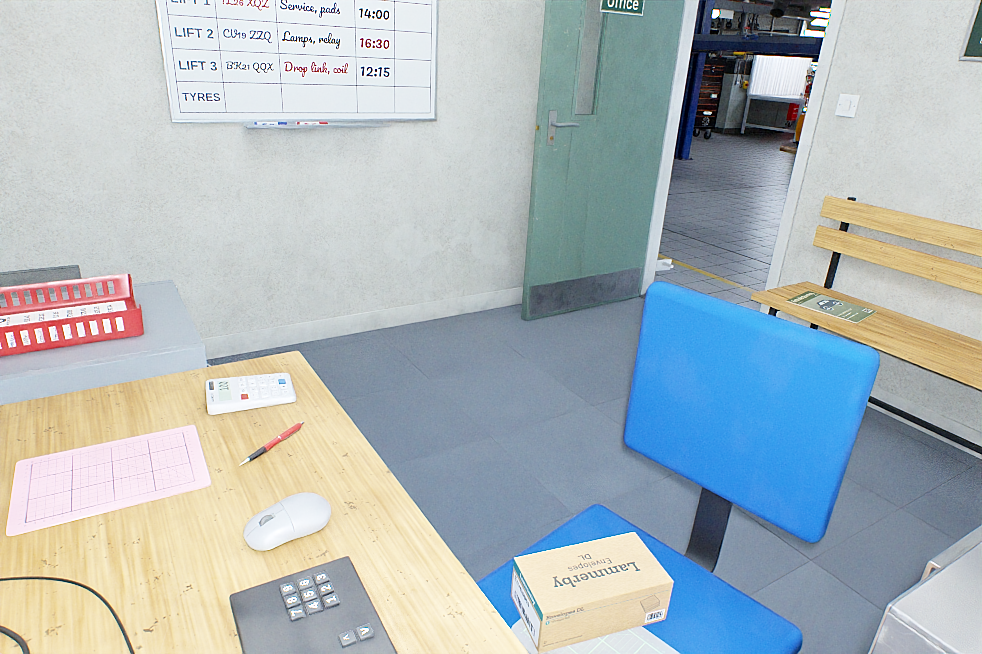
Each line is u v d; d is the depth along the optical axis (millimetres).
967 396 2492
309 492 927
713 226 5727
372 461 1004
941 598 423
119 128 2392
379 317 3258
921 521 2118
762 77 13014
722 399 1133
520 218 3509
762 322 1053
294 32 2576
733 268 4595
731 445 1142
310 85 2680
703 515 1279
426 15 2830
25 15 2140
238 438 1040
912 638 406
